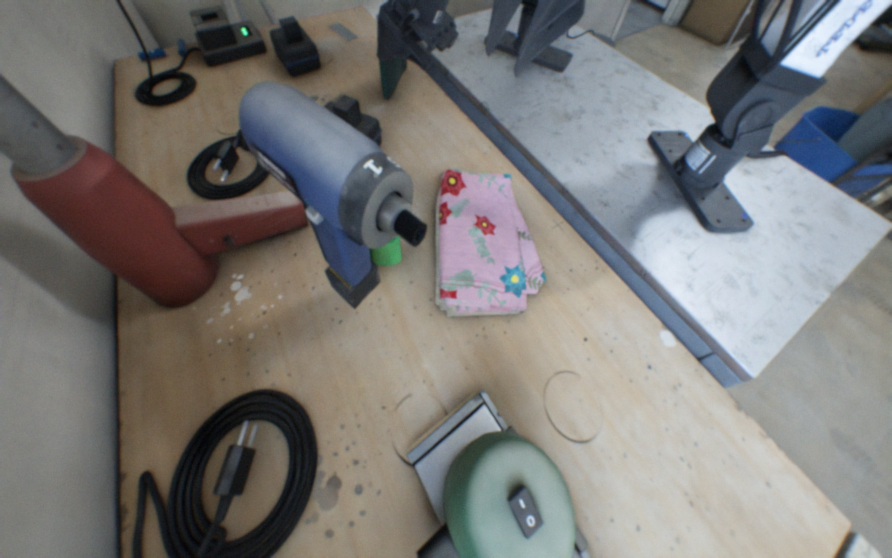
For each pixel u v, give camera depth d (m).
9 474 0.210
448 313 0.359
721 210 0.427
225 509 0.249
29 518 0.210
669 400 0.324
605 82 0.611
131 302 0.360
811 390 1.146
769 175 0.484
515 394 0.322
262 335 0.345
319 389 0.318
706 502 0.280
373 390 0.319
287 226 0.401
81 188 0.241
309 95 0.588
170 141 0.507
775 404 1.116
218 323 0.350
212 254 0.362
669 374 0.338
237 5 0.894
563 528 0.169
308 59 0.608
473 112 0.595
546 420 0.310
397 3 0.431
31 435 0.231
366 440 0.296
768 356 0.332
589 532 0.266
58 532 0.223
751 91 0.344
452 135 0.540
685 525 0.271
